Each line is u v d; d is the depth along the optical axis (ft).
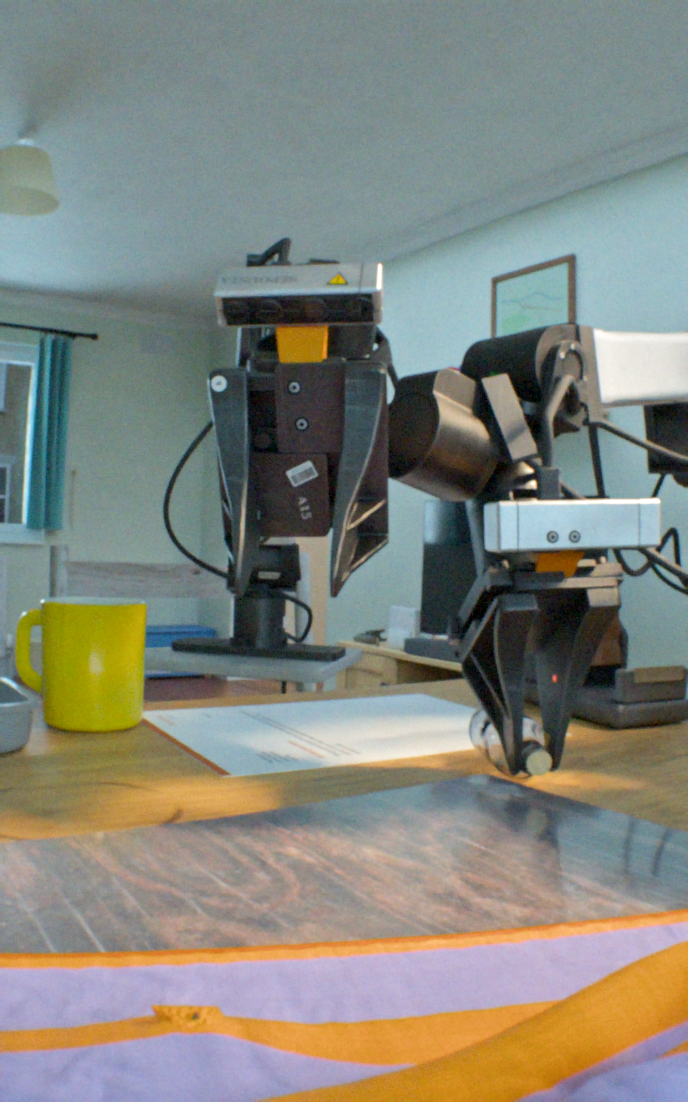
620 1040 0.578
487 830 1.421
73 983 0.819
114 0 7.013
